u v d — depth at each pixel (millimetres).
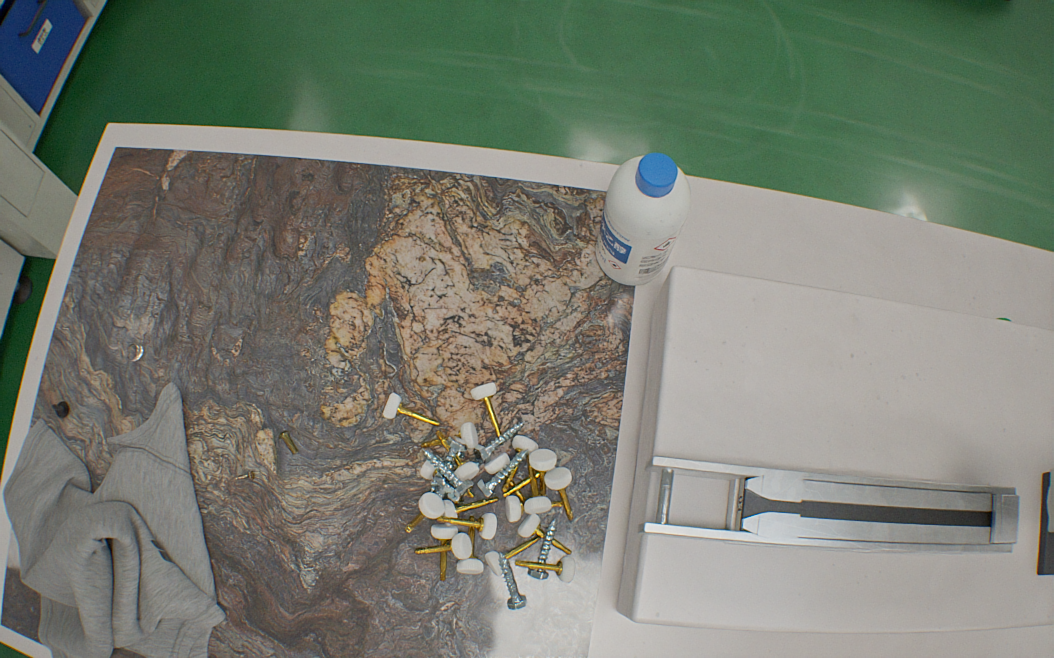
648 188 579
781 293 614
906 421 577
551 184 767
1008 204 1879
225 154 785
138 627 598
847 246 746
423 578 645
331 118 1960
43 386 701
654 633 628
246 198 767
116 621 584
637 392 699
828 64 2022
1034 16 2149
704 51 2027
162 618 592
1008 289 730
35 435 674
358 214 758
